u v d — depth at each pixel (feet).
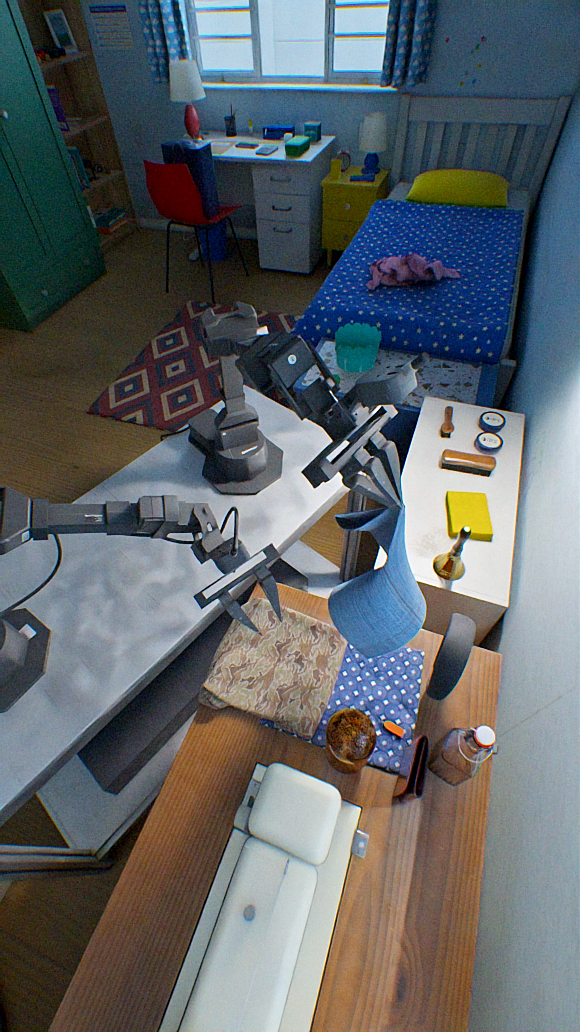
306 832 1.671
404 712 2.569
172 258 12.217
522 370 5.952
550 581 2.854
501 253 7.527
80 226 10.608
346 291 7.072
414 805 2.303
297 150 9.682
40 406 8.523
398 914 2.053
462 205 9.020
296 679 2.685
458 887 2.100
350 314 6.642
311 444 3.908
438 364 6.194
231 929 1.528
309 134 9.985
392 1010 1.873
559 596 2.644
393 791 2.345
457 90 9.018
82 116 11.191
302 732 2.484
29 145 8.975
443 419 4.750
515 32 8.183
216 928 1.547
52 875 3.286
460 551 3.413
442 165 9.994
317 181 9.993
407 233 8.282
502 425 4.517
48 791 4.180
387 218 8.742
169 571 3.190
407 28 8.310
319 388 1.654
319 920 2.054
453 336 6.258
